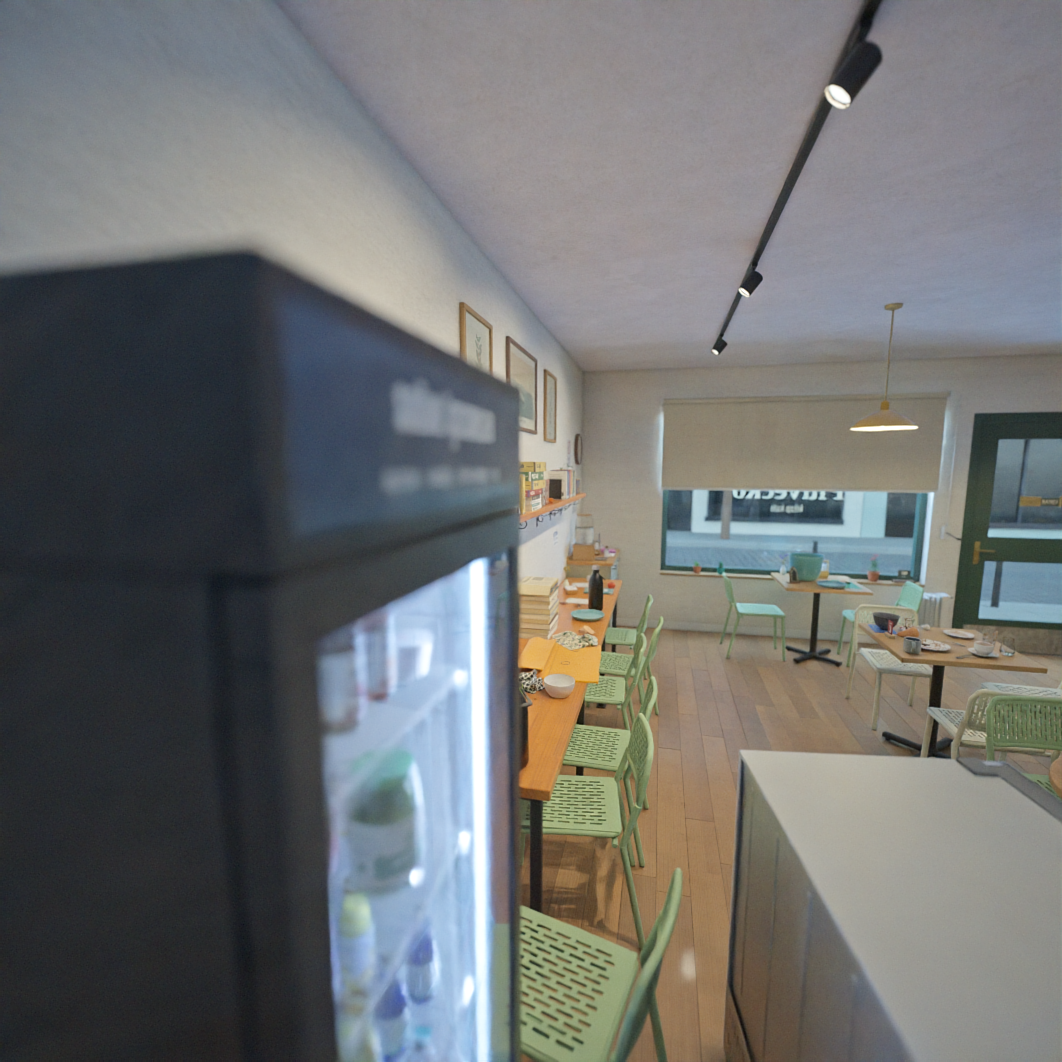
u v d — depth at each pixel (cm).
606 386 584.1
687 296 326.0
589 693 326.1
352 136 150.1
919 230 234.0
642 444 583.1
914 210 215.7
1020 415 499.7
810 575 497.0
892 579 549.2
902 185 196.5
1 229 71.9
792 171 183.7
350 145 149.3
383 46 131.8
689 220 225.0
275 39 120.0
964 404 509.6
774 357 508.7
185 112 98.5
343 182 146.7
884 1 118.7
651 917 217.5
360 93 148.5
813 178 191.9
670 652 526.0
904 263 272.1
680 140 169.6
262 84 116.6
